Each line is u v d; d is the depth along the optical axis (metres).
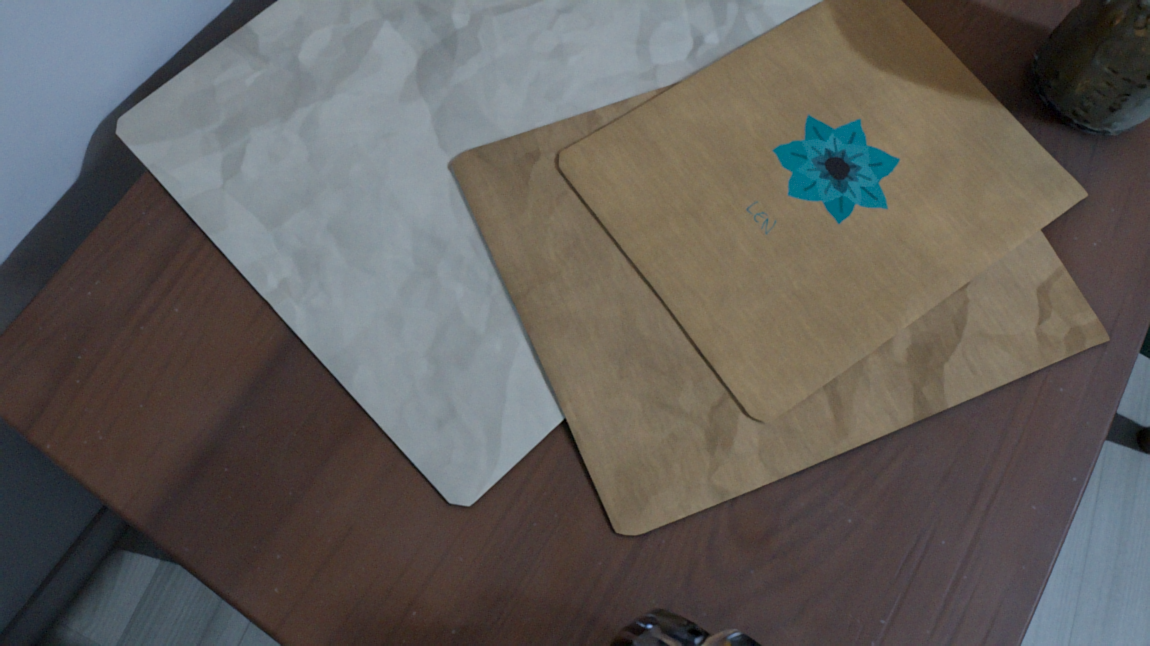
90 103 0.541
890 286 0.492
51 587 0.912
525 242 0.508
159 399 0.484
